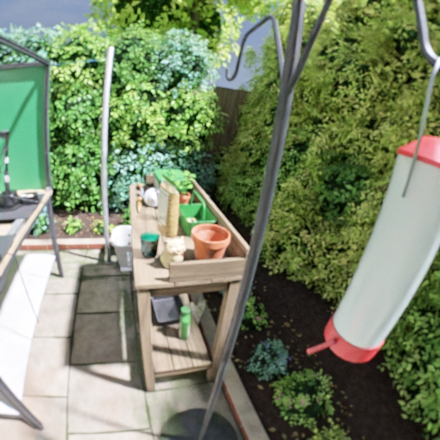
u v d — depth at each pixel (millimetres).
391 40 1405
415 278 163
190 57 2733
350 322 206
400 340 1156
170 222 1093
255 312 1651
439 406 743
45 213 2337
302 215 2188
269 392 1213
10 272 1479
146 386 1203
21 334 1064
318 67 2185
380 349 1513
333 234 1972
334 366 1391
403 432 870
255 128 3430
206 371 1364
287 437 951
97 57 2373
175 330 1362
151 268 914
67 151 2634
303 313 1872
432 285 1138
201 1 4960
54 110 2483
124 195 2877
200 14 4970
